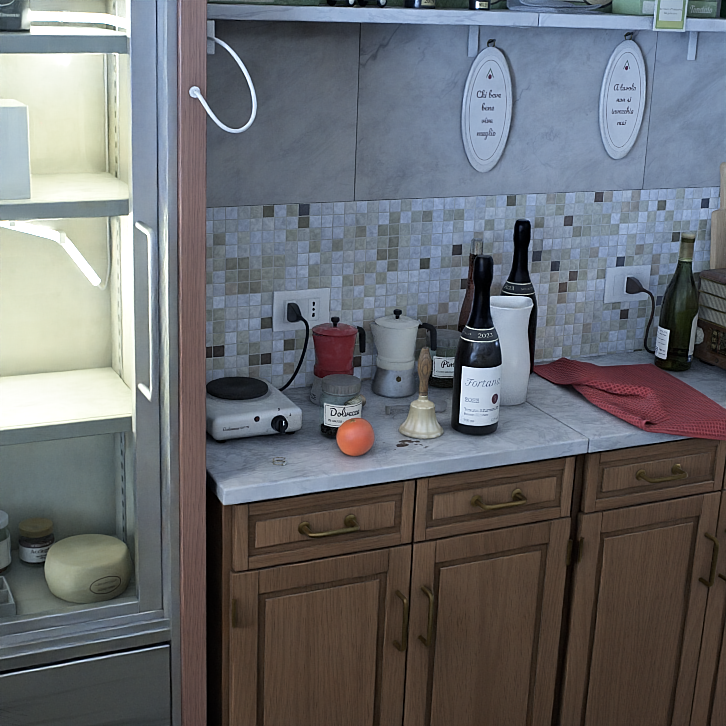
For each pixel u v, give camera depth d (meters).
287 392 2.490
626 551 2.444
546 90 2.579
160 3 1.818
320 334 2.377
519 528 2.312
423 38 2.431
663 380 2.650
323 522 2.131
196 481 2.013
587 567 2.410
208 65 2.268
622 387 2.517
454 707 2.372
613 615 2.478
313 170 2.413
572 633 2.443
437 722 2.365
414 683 2.312
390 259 2.539
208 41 1.872
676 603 2.543
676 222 2.817
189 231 1.890
